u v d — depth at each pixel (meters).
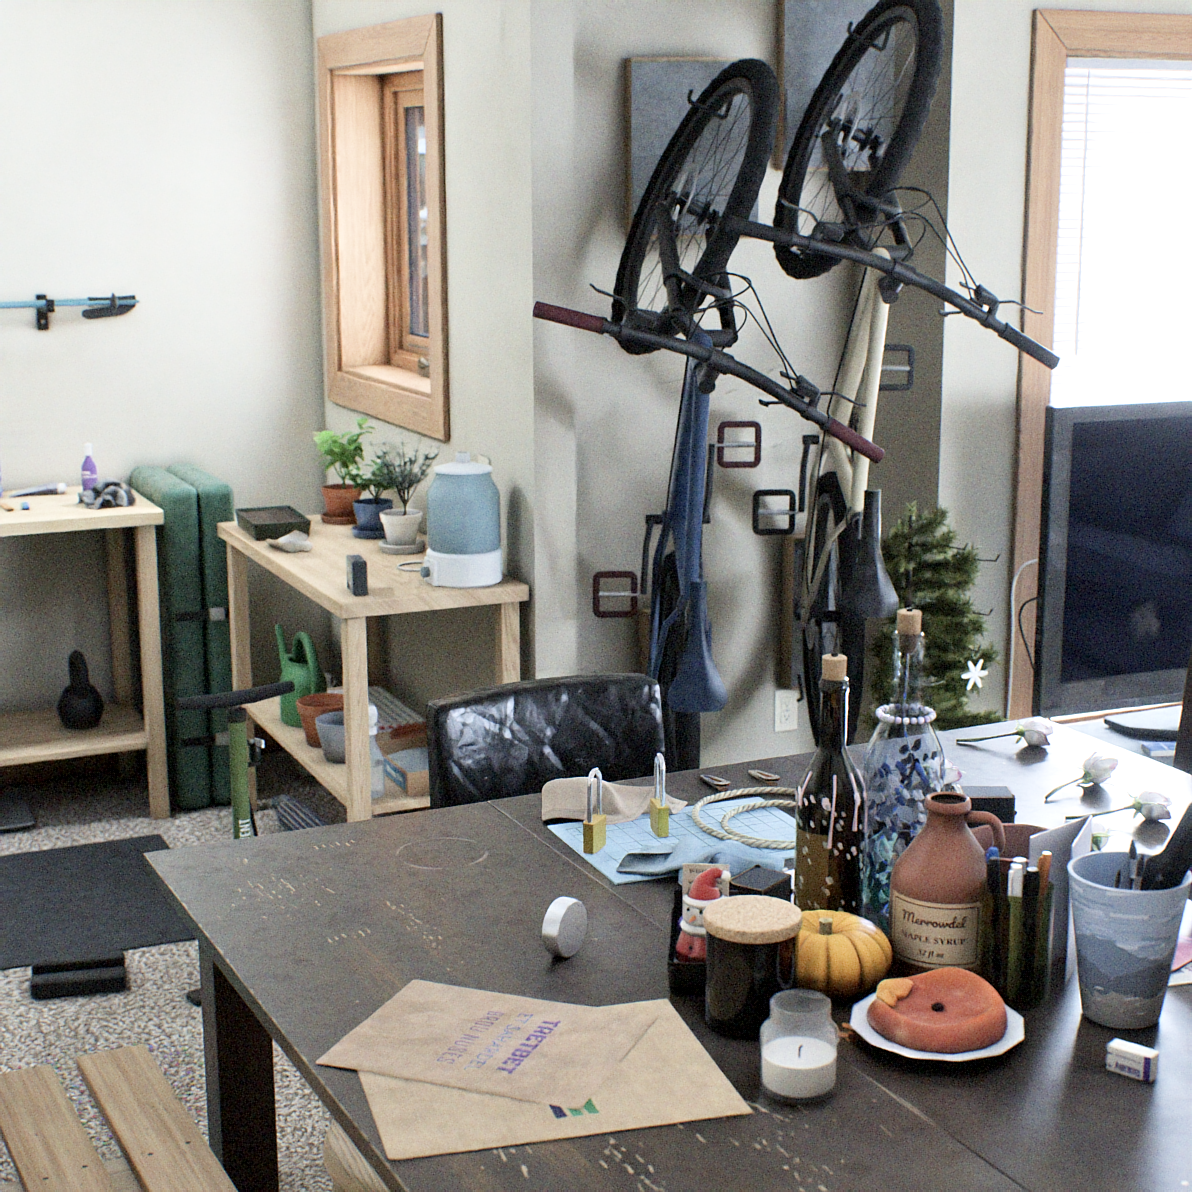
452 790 2.930
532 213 4.290
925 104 4.190
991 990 1.901
